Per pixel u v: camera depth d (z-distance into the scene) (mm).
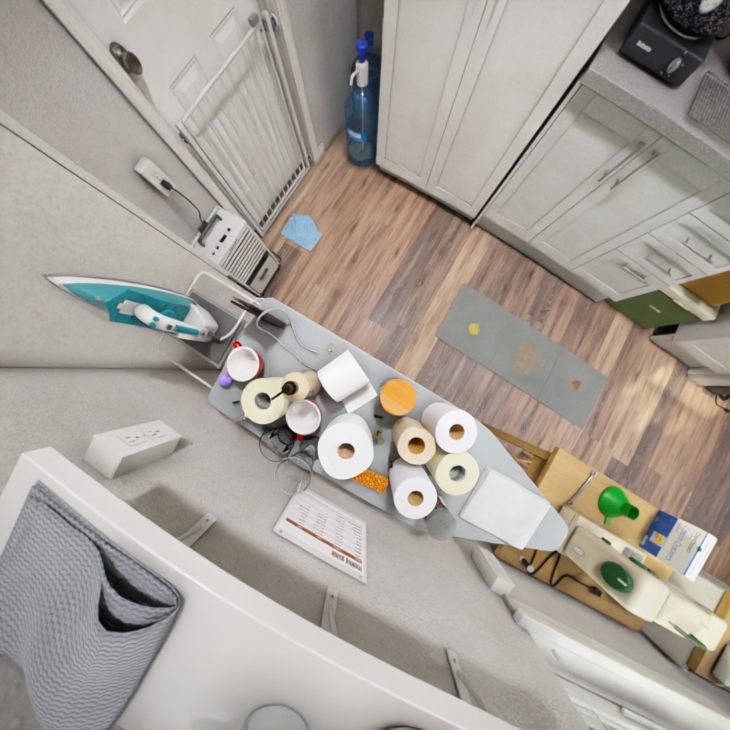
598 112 693
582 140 787
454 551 636
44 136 499
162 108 728
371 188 1522
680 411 1465
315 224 1512
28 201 280
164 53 651
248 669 139
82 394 397
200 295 579
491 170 1082
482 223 1481
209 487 388
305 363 560
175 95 741
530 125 828
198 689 138
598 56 604
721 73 604
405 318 1488
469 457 460
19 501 143
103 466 295
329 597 316
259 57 900
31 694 112
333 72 1191
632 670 458
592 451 1456
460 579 524
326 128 1413
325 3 919
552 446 1457
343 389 468
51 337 382
